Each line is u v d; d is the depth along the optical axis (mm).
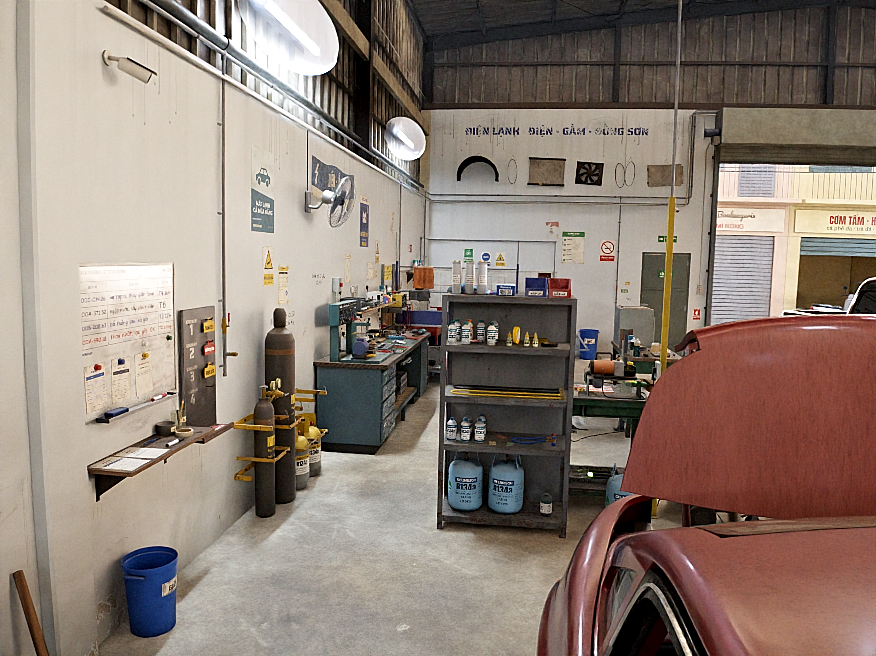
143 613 2993
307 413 5472
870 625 719
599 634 1324
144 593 2978
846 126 11003
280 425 4629
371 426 5955
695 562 970
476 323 4608
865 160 11341
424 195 11553
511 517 4358
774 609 788
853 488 1492
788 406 1540
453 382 4673
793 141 11152
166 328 3444
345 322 6135
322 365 5951
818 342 1548
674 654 1404
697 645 827
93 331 2842
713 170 11807
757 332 1580
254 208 4540
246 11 4536
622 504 1998
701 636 812
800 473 1518
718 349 1592
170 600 3066
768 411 1548
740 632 754
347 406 5968
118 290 3013
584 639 1357
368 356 5962
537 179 12234
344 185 5528
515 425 4642
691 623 892
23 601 2394
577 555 1752
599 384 4940
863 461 1494
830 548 940
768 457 1537
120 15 2867
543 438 4453
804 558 916
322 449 6075
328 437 6023
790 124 11131
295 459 5004
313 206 5600
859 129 10977
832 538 983
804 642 707
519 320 4564
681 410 1593
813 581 843
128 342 3107
